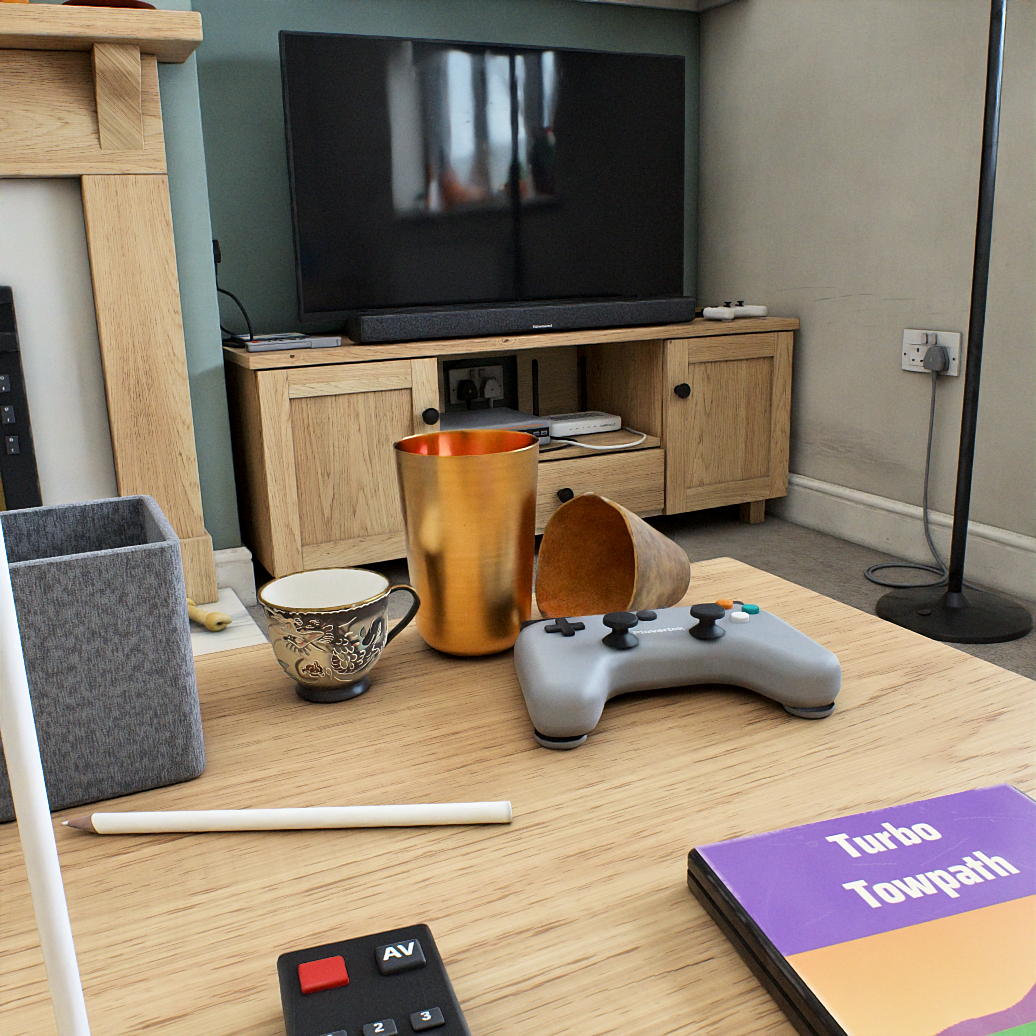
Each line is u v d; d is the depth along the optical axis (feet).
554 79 7.302
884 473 7.332
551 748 1.460
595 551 1.993
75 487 5.962
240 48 6.971
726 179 8.468
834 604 2.012
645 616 1.679
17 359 5.260
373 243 6.991
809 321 7.815
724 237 8.601
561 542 1.952
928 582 6.701
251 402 6.334
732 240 8.512
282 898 1.135
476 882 1.156
